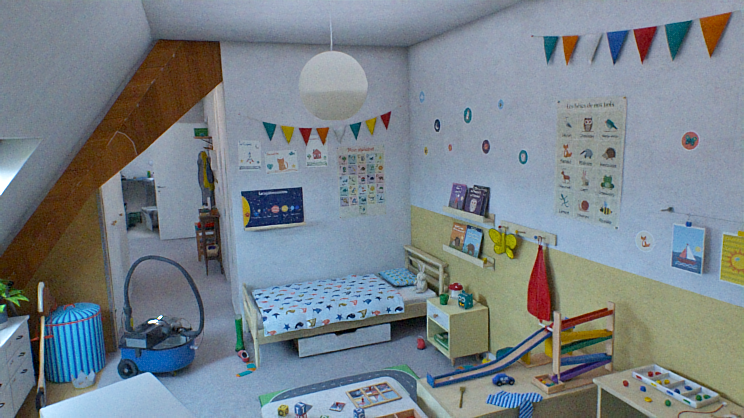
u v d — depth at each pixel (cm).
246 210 449.4
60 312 383.7
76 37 229.7
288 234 467.3
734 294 210.2
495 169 362.6
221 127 496.9
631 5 245.1
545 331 280.1
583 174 282.0
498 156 357.8
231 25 365.6
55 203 400.1
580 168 283.8
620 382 231.2
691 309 228.5
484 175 376.7
